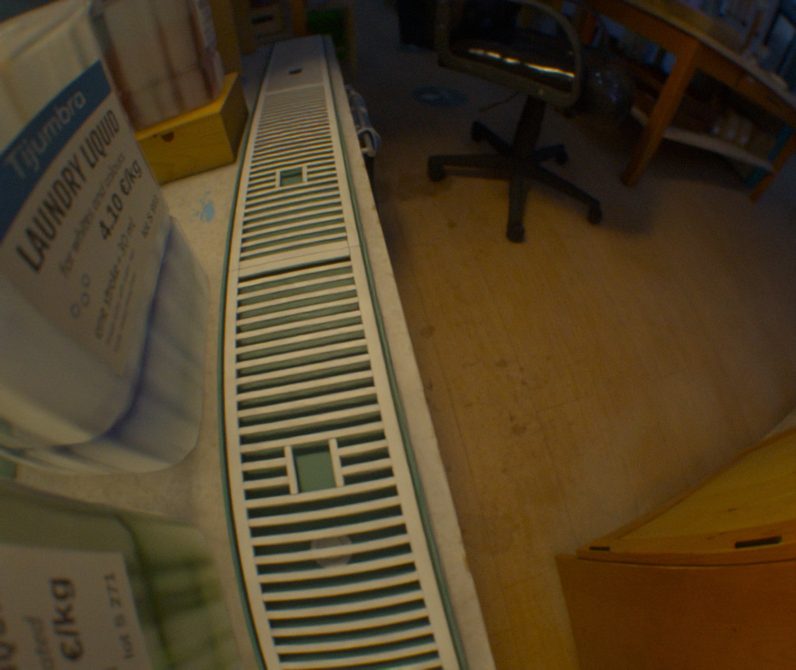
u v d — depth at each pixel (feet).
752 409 2.629
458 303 3.025
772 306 3.378
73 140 0.390
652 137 3.354
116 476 0.848
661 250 3.575
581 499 2.286
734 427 2.538
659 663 0.915
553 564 2.065
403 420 0.933
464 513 2.241
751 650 0.466
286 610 0.694
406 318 2.933
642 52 7.949
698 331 3.048
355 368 1.059
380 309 1.176
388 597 0.731
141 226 0.693
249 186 1.450
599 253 3.433
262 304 1.099
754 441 2.459
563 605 1.913
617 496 2.288
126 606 0.364
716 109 3.712
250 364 1.000
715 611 0.700
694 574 0.854
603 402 2.651
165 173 1.458
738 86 2.425
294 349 1.079
